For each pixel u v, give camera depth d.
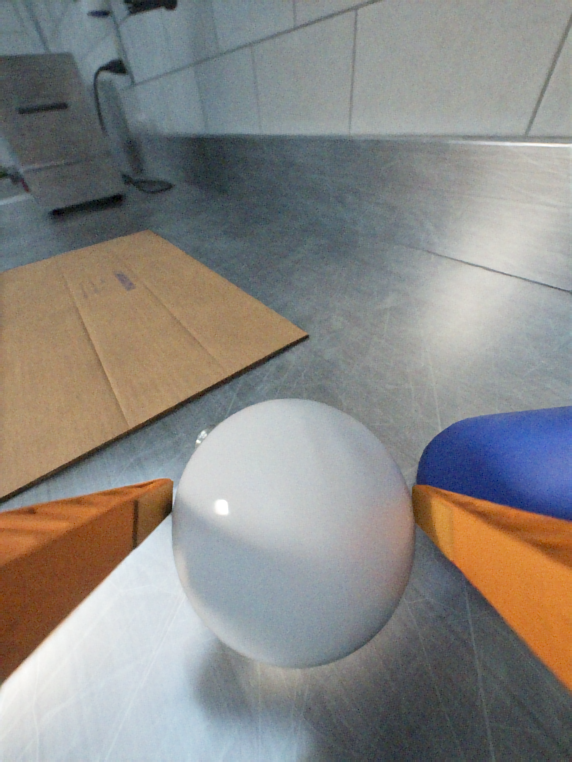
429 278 0.288
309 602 0.061
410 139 0.291
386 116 0.314
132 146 0.957
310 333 0.241
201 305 0.285
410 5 0.255
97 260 0.404
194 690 0.100
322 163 0.387
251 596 0.063
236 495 0.068
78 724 0.097
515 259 0.268
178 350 0.236
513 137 0.243
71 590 0.052
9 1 1.374
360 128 0.343
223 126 0.546
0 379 0.230
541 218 0.240
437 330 0.228
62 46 1.080
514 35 0.216
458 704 0.092
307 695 0.097
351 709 0.093
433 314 0.244
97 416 0.192
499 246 0.273
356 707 0.094
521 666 0.097
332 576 0.062
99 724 0.096
